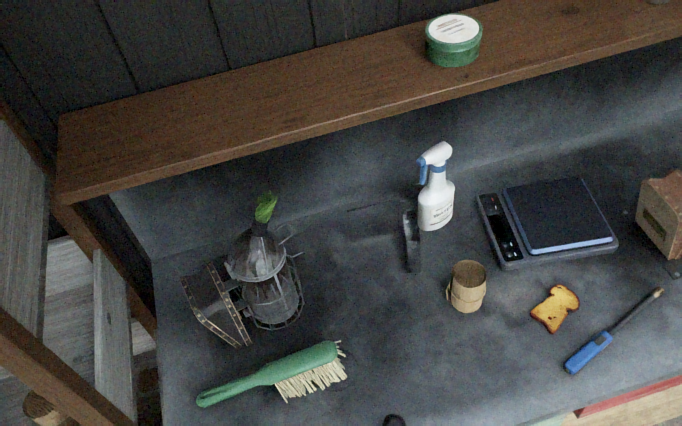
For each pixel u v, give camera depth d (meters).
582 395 1.015
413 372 1.075
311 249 1.282
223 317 1.054
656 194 1.076
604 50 0.933
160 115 0.937
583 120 1.366
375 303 1.177
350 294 1.197
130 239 1.259
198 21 0.919
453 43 0.900
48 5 0.837
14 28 0.848
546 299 1.130
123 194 1.137
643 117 1.423
